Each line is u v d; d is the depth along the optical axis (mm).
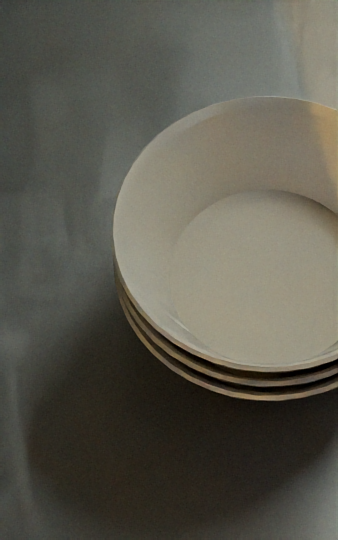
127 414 506
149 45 607
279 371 454
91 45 609
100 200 561
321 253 512
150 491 488
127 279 477
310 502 483
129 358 519
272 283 505
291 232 518
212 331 495
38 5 624
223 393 469
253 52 602
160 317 475
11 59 606
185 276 509
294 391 469
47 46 610
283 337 492
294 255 512
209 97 589
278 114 520
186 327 496
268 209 524
